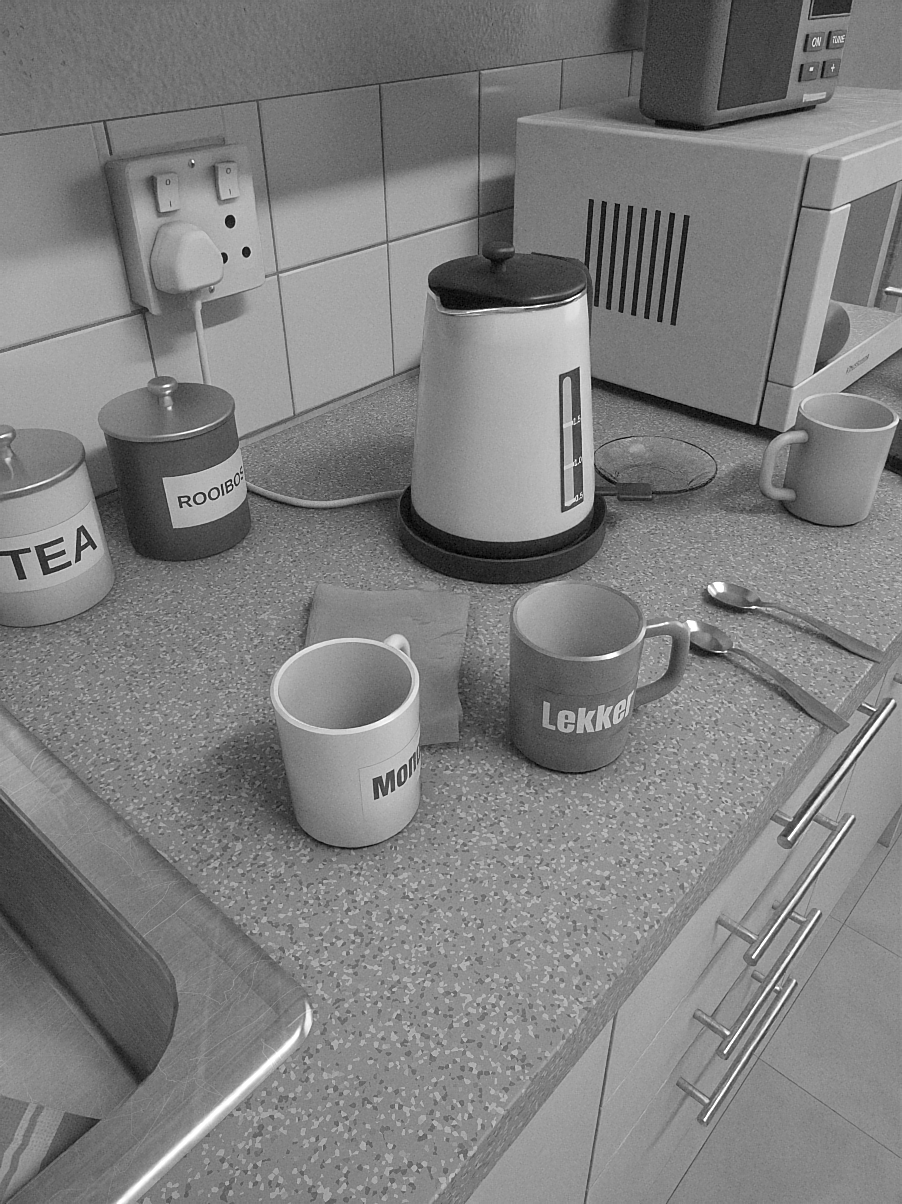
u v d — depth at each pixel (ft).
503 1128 1.334
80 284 2.515
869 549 2.527
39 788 1.825
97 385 2.665
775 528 2.624
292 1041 1.392
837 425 2.693
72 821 1.755
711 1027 2.774
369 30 2.910
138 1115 1.308
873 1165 3.997
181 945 1.532
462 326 2.102
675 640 1.856
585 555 2.463
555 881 1.638
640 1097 2.680
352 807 1.626
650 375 3.274
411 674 1.643
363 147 3.053
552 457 2.291
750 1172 3.980
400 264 3.378
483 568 2.382
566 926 1.562
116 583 2.433
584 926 1.562
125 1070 1.928
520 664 1.757
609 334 3.315
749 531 2.613
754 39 2.814
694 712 1.996
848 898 5.120
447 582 2.419
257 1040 1.394
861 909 5.060
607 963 1.505
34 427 2.572
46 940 2.038
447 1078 1.354
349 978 1.488
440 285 2.195
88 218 2.463
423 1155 1.268
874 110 3.230
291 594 2.382
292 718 1.546
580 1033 1.450
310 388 3.280
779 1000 3.260
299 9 2.703
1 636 2.249
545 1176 2.182
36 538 2.154
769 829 2.607
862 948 4.863
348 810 1.630
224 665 2.147
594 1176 2.615
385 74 3.020
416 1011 1.440
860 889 5.168
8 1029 2.008
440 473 2.350
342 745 1.534
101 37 2.325
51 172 2.349
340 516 2.709
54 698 2.058
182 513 2.431
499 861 1.676
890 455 2.891
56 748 1.928
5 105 2.221
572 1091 2.070
